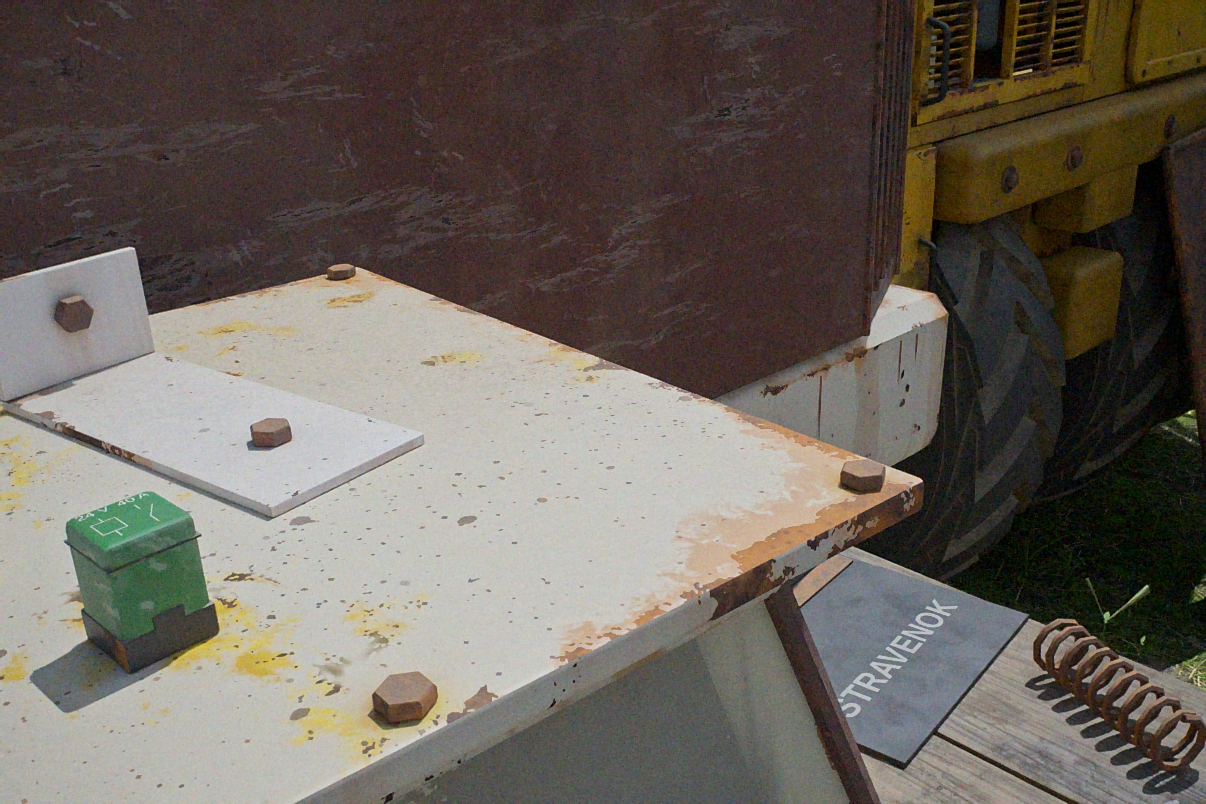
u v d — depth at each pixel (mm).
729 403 1284
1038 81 2622
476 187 966
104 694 338
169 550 346
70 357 567
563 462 470
